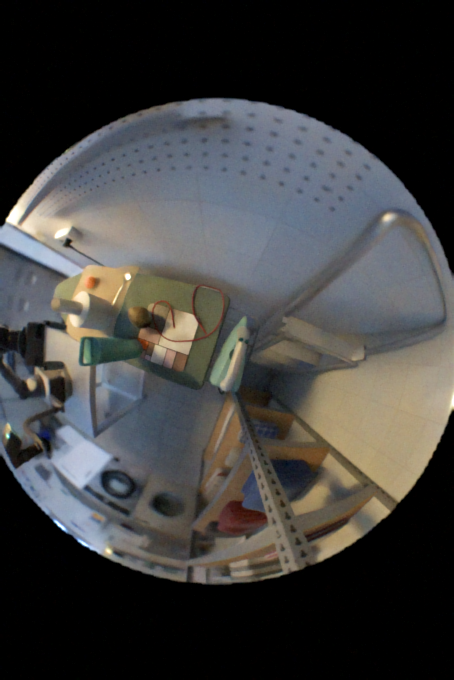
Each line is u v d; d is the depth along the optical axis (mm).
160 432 1374
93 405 581
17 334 103
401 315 199
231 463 719
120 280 520
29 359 135
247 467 404
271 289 496
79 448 1053
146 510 730
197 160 92
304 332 477
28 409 799
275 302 598
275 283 443
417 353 157
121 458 1361
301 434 661
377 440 215
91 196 144
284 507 145
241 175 111
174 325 508
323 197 95
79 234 298
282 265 334
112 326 516
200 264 476
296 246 245
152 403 1381
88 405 549
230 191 163
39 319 895
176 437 1373
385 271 145
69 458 783
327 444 424
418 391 120
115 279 519
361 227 110
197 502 662
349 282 257
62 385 483
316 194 97
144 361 513
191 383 512
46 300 942
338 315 448
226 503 399
